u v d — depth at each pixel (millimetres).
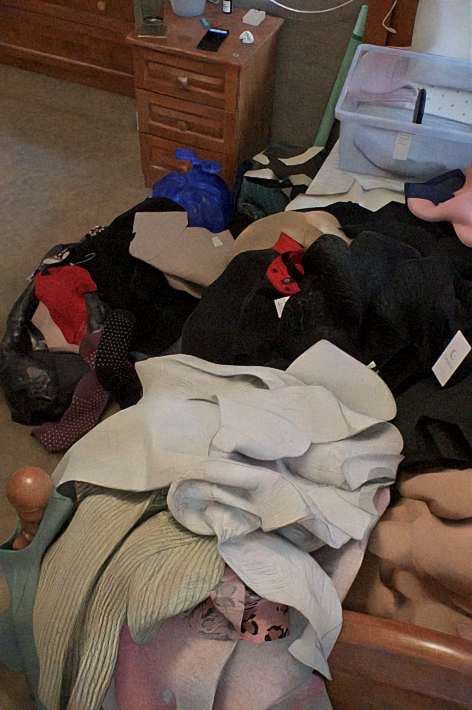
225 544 918
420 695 958
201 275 2130
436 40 2033
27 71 3402
